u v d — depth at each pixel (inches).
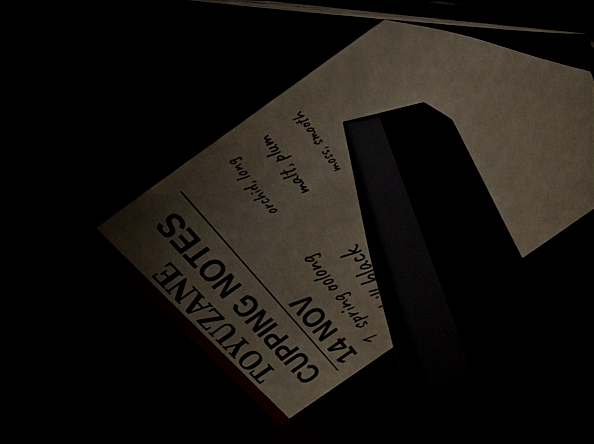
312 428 11.35
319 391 10.22
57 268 8.75
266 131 8.04
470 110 8.66
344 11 3.31
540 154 9.29
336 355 9.98
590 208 9.99
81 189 8.35
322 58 7.92
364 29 7.87
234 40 8.02
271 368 9.75
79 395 46.71
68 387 46.16
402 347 2.06
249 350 9.49
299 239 8.87
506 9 3.40
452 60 8.27
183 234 8.37
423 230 1.99
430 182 2.13
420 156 2.23
